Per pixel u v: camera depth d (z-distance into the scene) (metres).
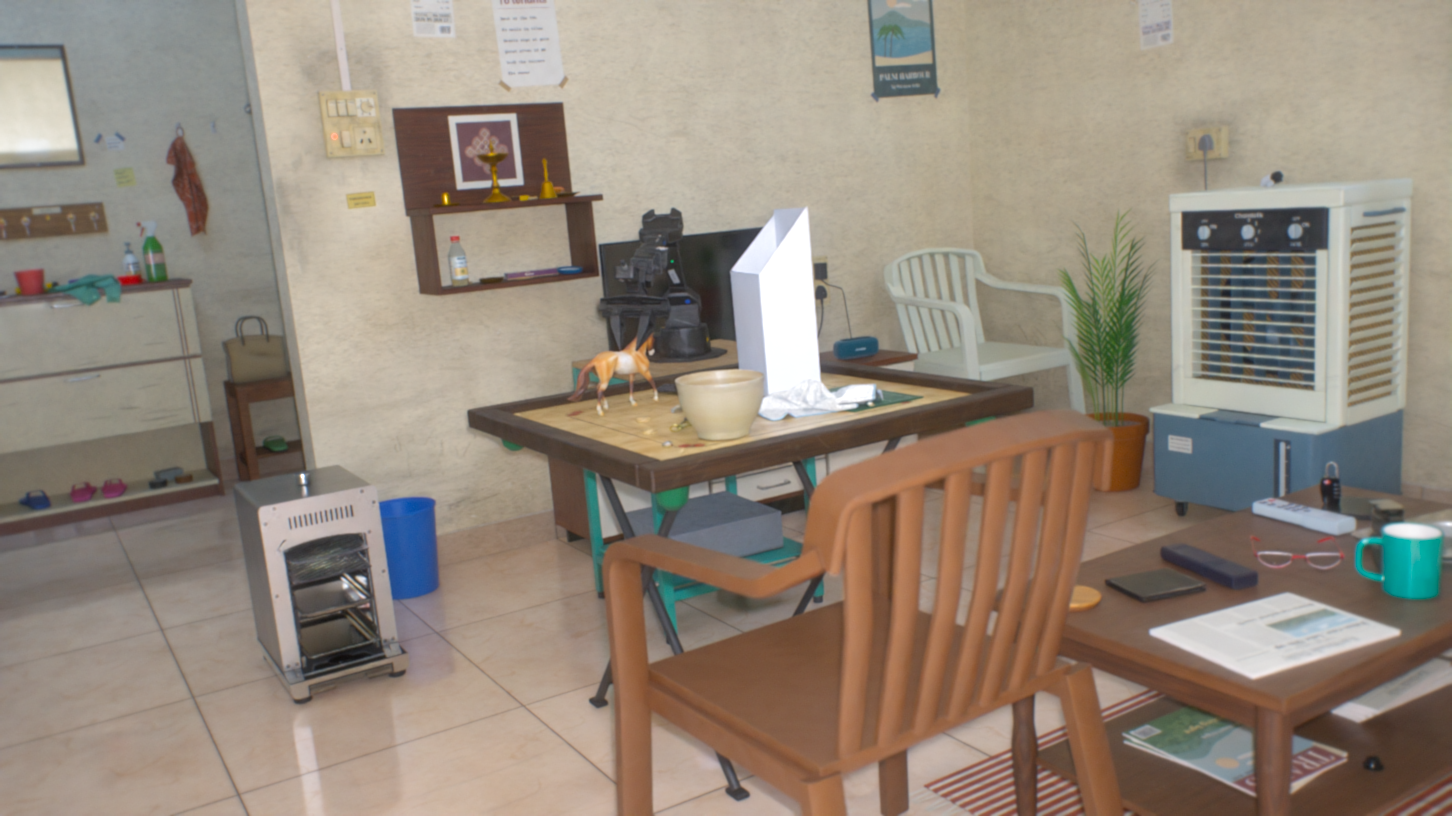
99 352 4.711
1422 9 3.210
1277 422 3.276
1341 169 3.474
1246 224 3.324
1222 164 3.800
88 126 4.906
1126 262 4.185
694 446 2.078
